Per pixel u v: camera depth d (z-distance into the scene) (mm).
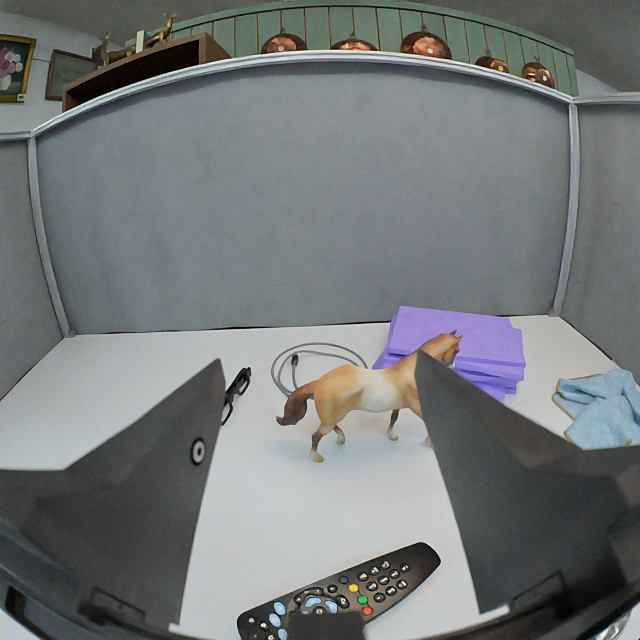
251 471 375
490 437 58
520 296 711
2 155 411
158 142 553
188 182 599
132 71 667
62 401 481
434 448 86
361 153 583
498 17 2063
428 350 350
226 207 624
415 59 472
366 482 354
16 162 469
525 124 530
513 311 731
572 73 786
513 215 629
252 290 702
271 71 503
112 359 623
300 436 432
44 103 1671
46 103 1697
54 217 600
